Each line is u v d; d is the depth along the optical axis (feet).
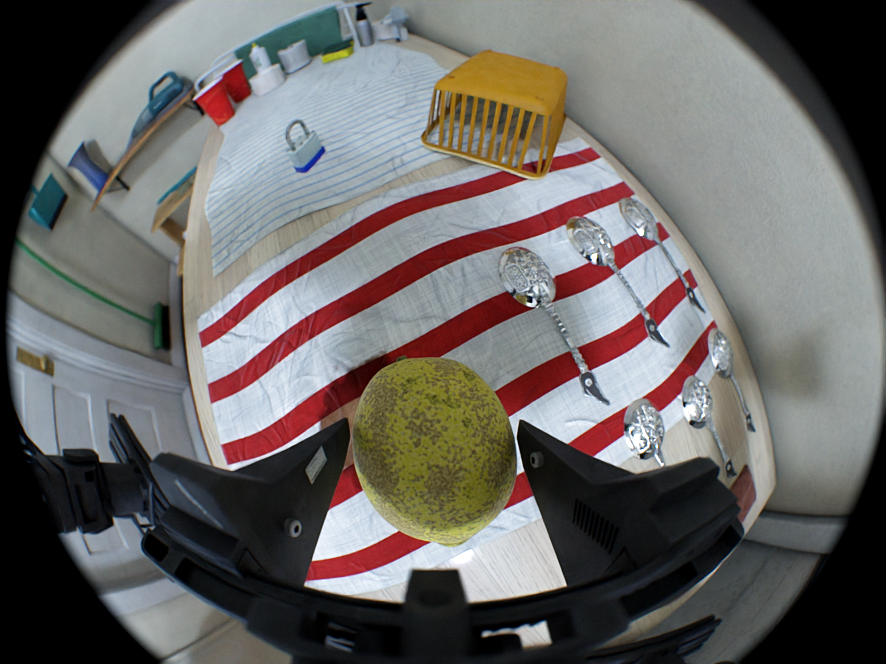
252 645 1.098
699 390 0.596
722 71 0.241
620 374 0.654
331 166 0.898
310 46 1.499
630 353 0.668
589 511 0.206
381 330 0.708
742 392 0.604
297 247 0.792
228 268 0.796
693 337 0.670
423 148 0.896
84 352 1.205
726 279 0.670
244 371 0.686
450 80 0.627
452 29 1.110
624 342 0.677
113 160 1.299
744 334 0.651
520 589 0.498
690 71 0.347
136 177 1.967
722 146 0.433
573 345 0.670
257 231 0.826
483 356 0.682
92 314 1.493
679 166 0.647
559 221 0.789
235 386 0.673
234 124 1.151
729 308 0.698
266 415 0.648
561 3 0.494
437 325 0.707
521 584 0.504
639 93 0.591
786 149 0.203
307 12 1.553
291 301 0.742
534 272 0.704
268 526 0.170
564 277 0.735
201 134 2.448
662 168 0.724
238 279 0.779
